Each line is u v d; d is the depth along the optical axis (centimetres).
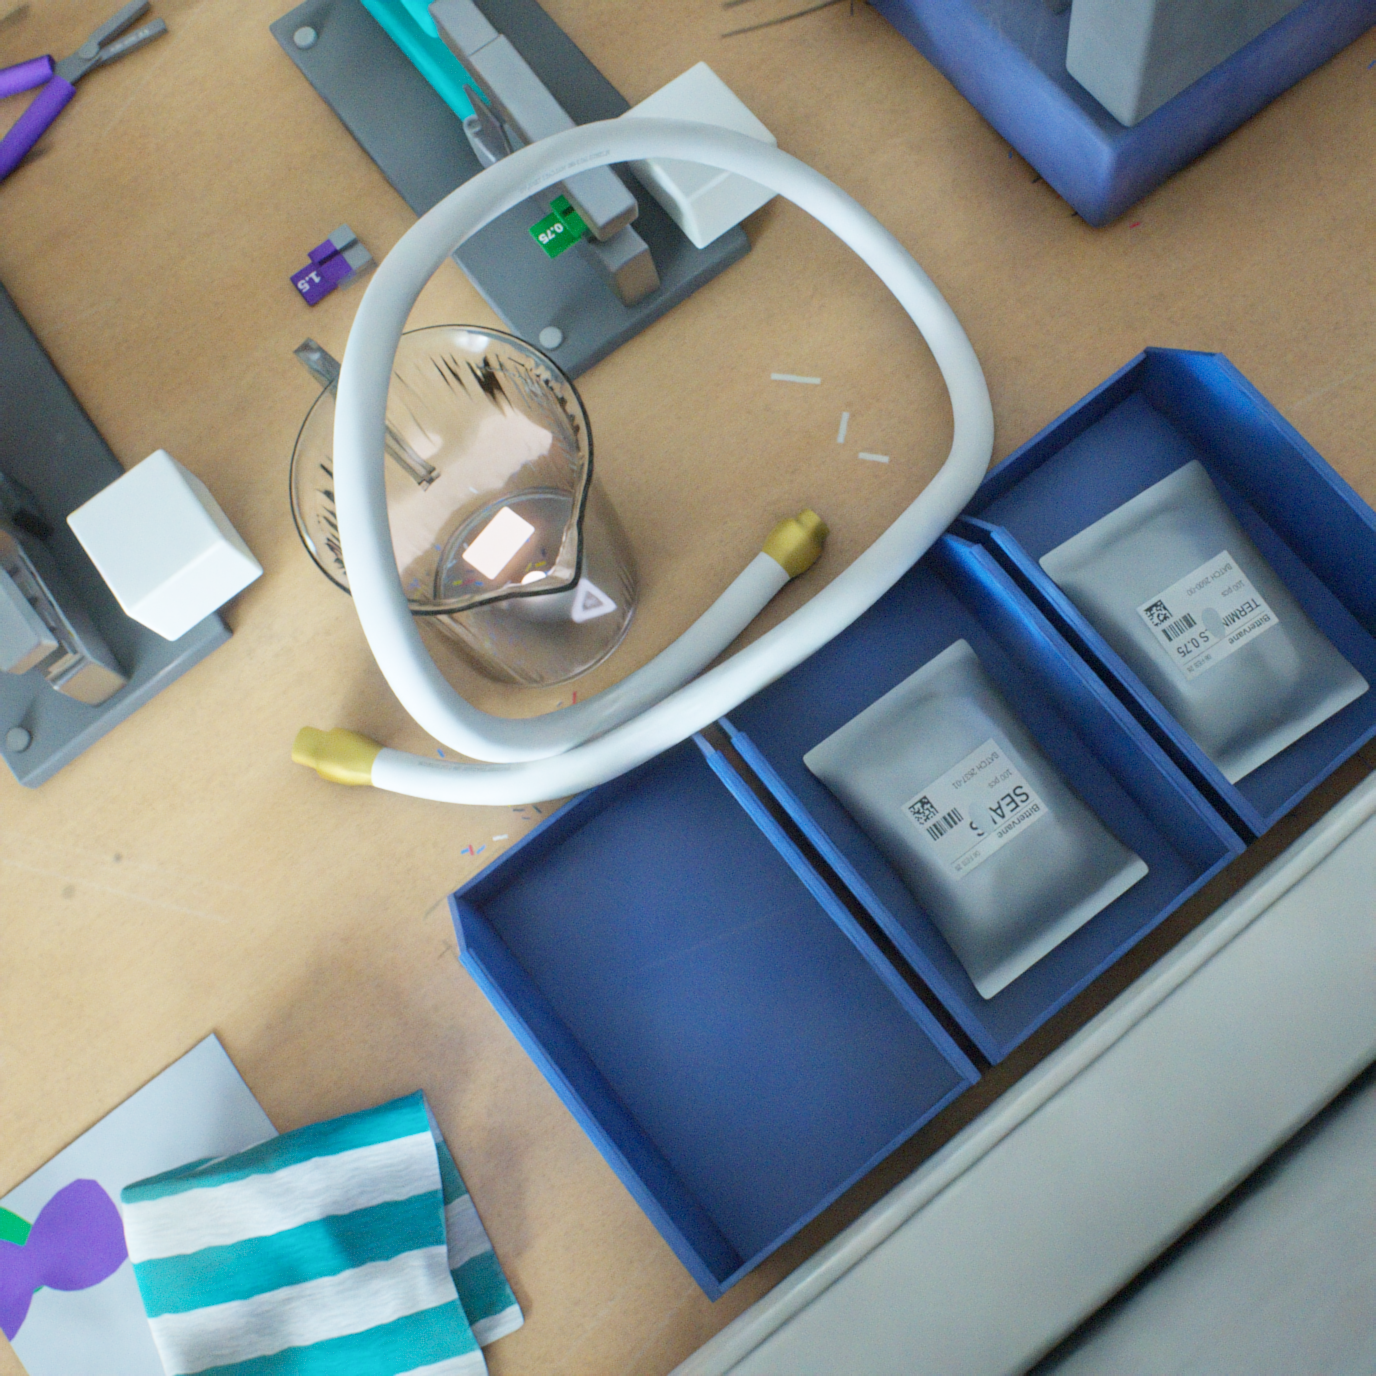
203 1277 53.0
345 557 46.3
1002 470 59.2
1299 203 66.0
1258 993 37.8
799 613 53.8
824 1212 54.8
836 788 57.6
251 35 69.6
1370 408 63.3
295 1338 52.7
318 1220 53.9
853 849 58.1
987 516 61.8
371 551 46.1
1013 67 60.8
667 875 58.0
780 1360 35.6
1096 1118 37.1
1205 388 58.0
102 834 59.1
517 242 64.8
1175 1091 37.2
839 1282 36.2
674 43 68.9
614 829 58.5
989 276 65.2
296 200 67.0
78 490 62.0
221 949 57.8
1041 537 61.5
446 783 57.1
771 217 66.2
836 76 68.2
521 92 57.0
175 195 67.2
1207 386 57.7
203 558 57.2
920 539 55.1
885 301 65.0
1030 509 61.8
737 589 59.7
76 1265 54.4
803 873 50.8
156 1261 52.9
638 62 68.6
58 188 67.5
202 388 64.5
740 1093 55.7
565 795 55.7
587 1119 48.7
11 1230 54.8
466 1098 56.1
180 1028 57.0
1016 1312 35.8
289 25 68.3
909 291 62.8
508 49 57.1
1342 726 59.1
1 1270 54.4
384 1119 55.1
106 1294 54.1
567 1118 55.9
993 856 55.9
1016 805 56.4
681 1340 53.6
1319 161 66.6
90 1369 53.4
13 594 53.2
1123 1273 36.0
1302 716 58.2
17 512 58.9
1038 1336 35.7
